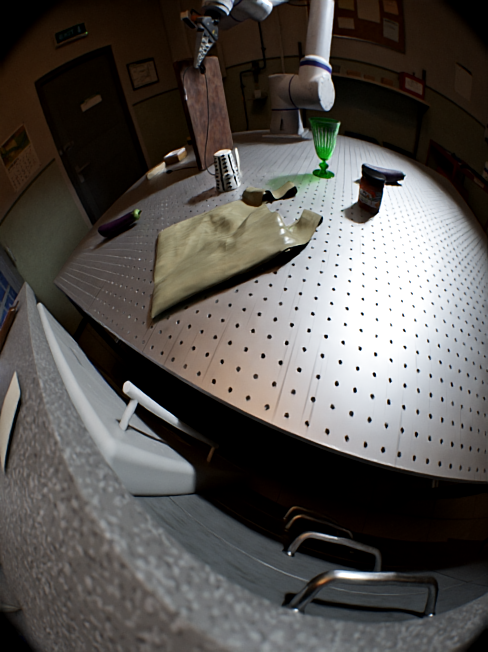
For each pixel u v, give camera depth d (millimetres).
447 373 184
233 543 175
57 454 55
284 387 230
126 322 329
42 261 945
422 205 389
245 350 269
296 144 700
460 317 213
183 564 54
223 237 360
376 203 349
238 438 908
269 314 282
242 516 294
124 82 944
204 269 312
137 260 426
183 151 852
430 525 463
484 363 162
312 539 304
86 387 187
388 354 221
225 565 123
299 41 853
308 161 567
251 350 260
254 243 314
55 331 258
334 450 191
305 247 338
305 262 320
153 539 58
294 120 736
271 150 677
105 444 123
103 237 593
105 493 62
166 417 245
